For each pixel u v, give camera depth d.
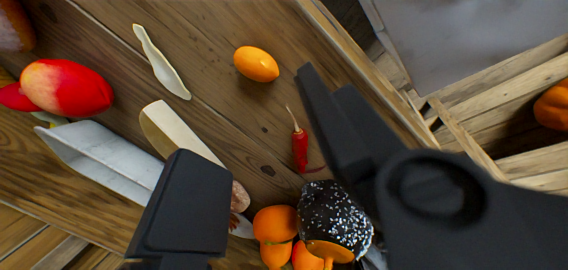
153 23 0.141
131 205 0.394
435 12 0.211
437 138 0.834
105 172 0.379
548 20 0.188
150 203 0.053
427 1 0.207
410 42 0.237
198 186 0.066
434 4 0.206
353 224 0.163
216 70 0.152
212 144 0.233
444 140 0.830
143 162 0.300
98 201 0.366
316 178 0.213
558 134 0.673
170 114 0.206
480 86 0.777
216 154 0.248
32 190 0.321
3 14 0.157
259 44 0.126
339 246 0.161
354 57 0.122
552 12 0.184
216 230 0.064
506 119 0.694
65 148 0.310
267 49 0.126
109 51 0.177
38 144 0.353
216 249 0.061
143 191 0.399
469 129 0.762
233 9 0.116
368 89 0.123
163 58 0.155
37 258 0.330
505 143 0.755
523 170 0.483
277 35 0.118
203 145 0.235
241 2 0.111
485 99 0.671
